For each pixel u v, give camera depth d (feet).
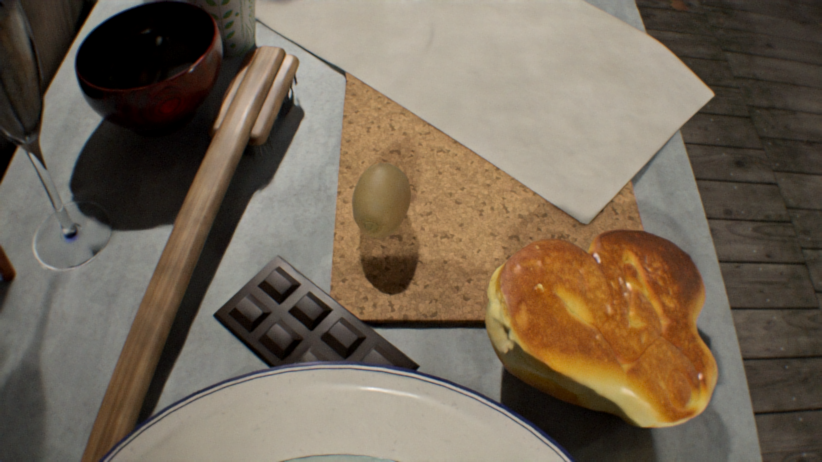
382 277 1.661
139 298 1.621
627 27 2.327
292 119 2.004
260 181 1.856
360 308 1.607
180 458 1.114
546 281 1.442
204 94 1.853
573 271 1.468
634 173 1.882
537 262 1.474
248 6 2.075
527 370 1.361
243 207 1.800
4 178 1.853
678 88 2.159
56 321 1.571
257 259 1.701
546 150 1.924
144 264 1.682
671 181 1.893
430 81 2.090
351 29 2.255
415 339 1.577
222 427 1.136
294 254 1.712
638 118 2.027
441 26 2.274
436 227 1.756
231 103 1.854
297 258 1.705
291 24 2.281
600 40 2.268
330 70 2.141
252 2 2.090
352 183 1.839
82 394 1.459
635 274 1.496
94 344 1.539
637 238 1.573
